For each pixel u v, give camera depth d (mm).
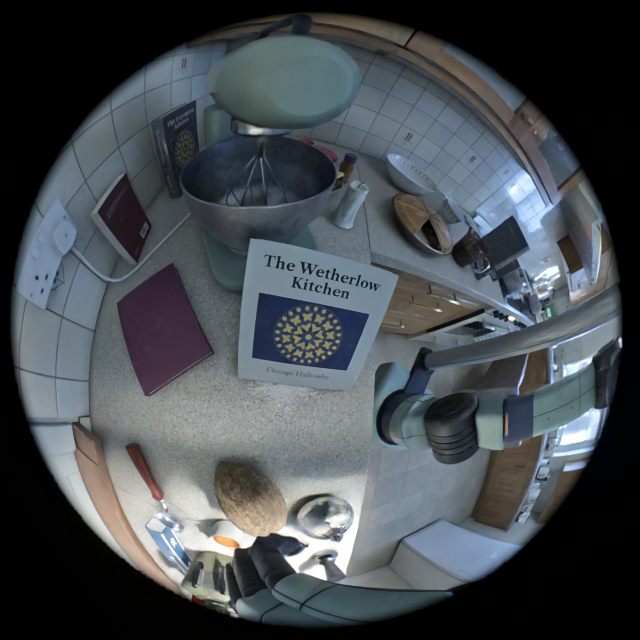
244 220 171
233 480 177
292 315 236
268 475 246
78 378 143
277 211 171
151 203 319
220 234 194
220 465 198
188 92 152
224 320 303
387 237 461
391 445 429
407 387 478
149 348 233
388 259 449
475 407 237
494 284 613
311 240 344
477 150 394
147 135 159
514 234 373
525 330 213
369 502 1010
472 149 405
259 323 235
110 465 136
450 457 234
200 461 223
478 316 781
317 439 286
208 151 180
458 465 1270
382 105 366
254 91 52
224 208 151
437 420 267
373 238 444
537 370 1105
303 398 302
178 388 251
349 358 276
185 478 201
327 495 255
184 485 195
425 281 601
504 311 682
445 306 779
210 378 272
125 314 230
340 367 282
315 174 258
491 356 292
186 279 302
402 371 496
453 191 687
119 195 156
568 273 465
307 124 97
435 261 495
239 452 248
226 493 159
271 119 83
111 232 170
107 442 156
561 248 495
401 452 1194
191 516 169
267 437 268
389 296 239
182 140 231
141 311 243
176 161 255
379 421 438
